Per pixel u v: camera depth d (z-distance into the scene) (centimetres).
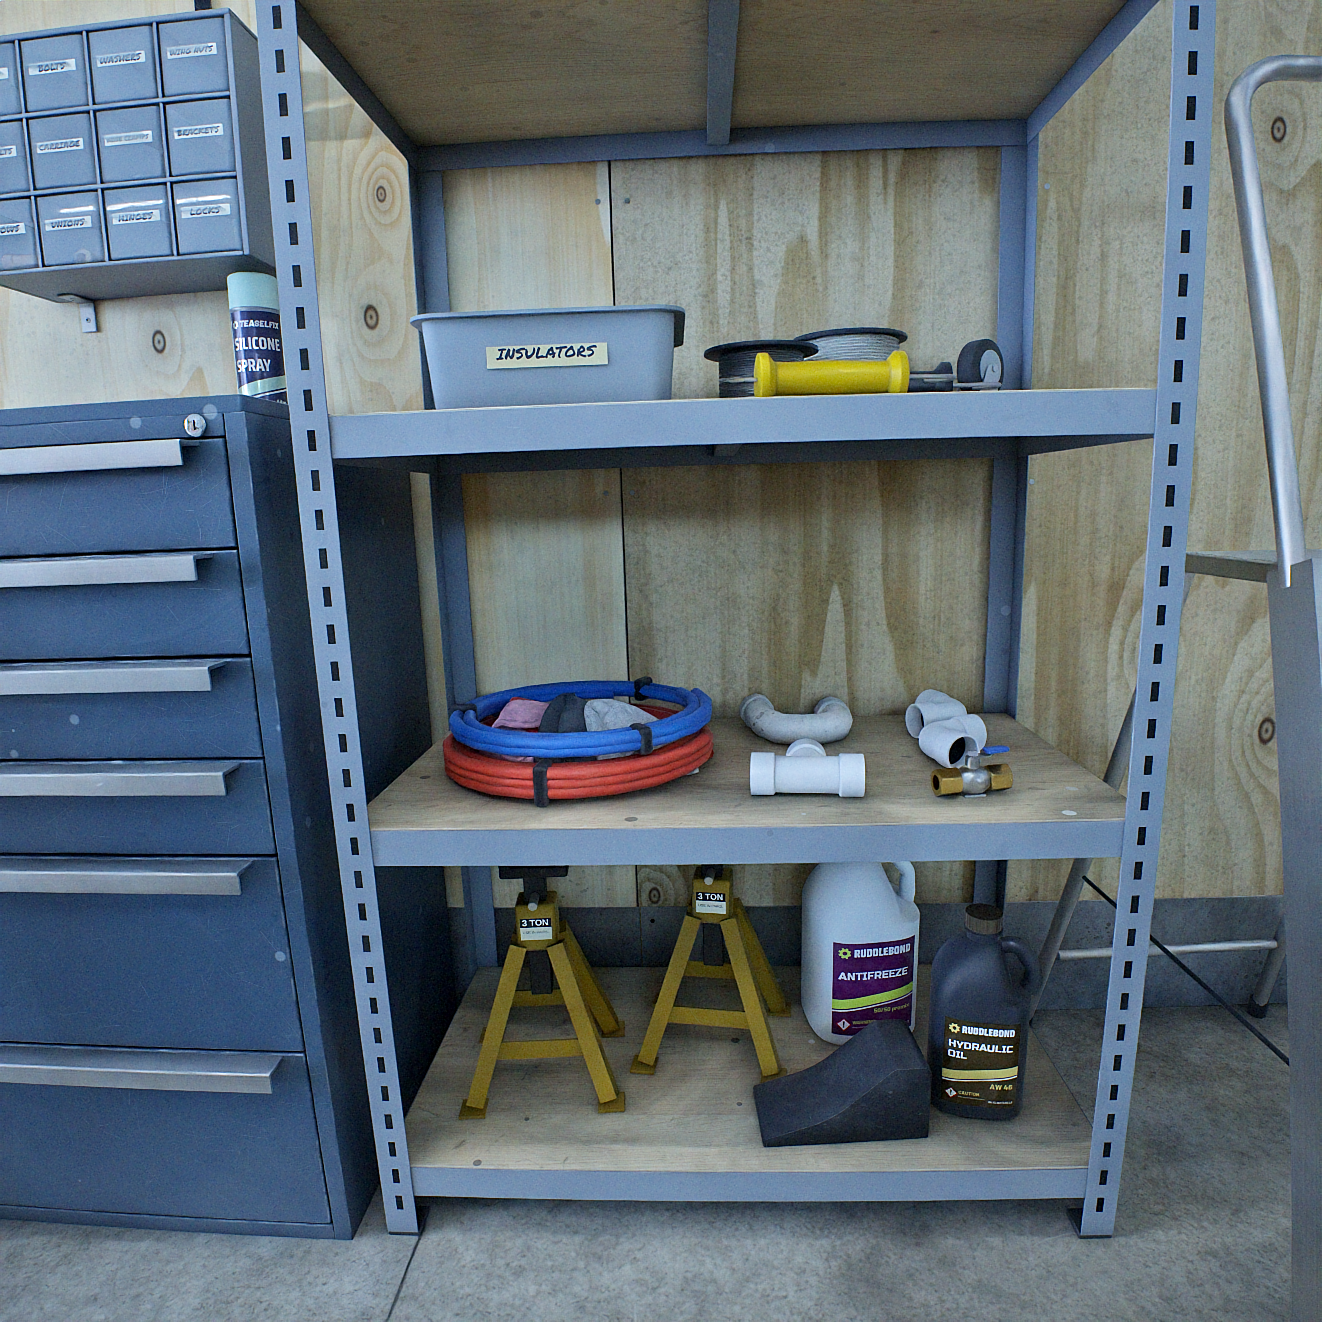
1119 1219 96.6
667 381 90.8
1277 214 113.5
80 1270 92.8
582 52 92.3
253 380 111.2
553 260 119.2
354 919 90.0
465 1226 99.4
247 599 82.5
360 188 118.3
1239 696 127.1
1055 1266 90.9
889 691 129.4
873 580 126.2
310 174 118.2
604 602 128.6
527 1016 125.5
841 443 120.9
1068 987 137.7
